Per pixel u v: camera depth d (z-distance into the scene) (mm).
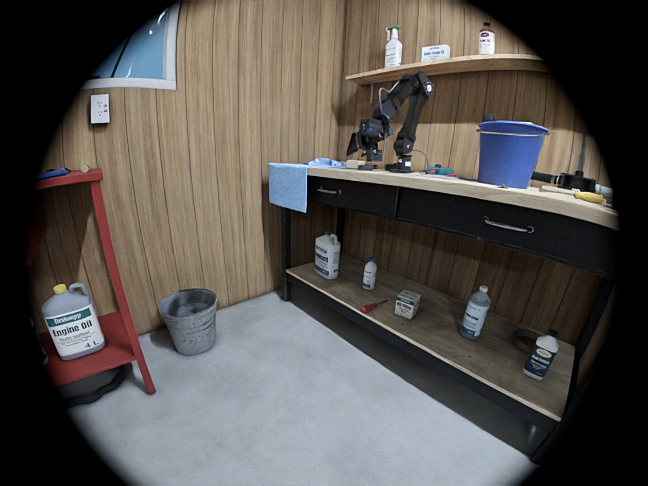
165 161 1193
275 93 1455
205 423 919
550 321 1138
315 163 1450
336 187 1198
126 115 1015
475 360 965
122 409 918
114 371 1094
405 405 1047
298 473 777
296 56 1458
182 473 732
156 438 832
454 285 1483
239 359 1255
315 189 1306
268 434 902
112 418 870
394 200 990
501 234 742
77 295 849
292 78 1493
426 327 1166
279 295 1864
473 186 723
